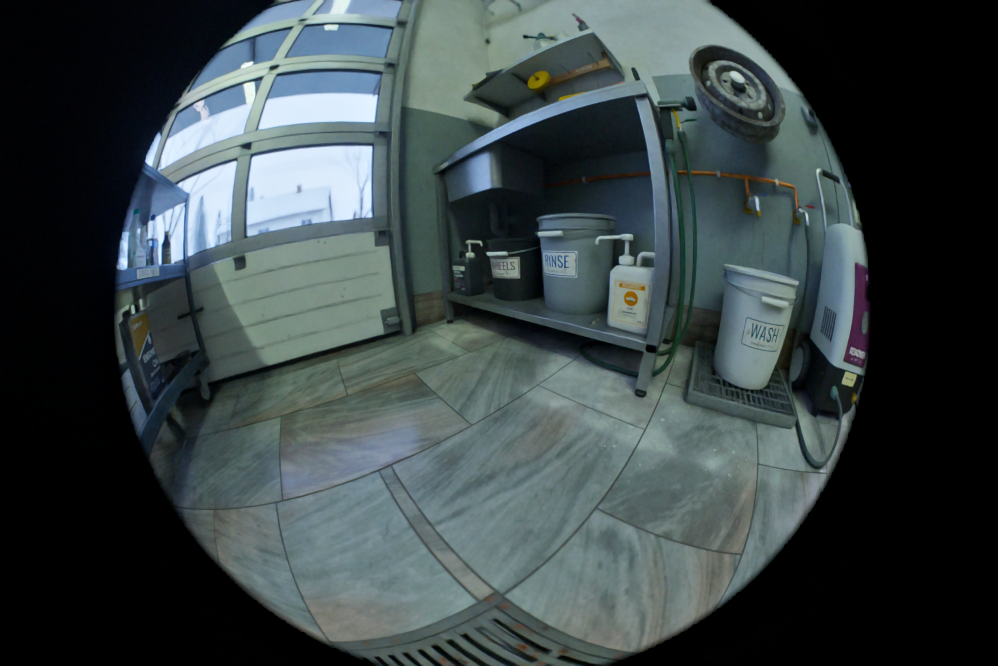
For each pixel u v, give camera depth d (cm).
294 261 74.4
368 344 103.2
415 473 37.5
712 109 32.3
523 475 37.2
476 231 141.6
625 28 40.0
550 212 120.9
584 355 81.7
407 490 33.2
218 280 48.9
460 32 88.4
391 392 65.9
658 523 19.7
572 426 49.2
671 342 84.6
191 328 38.4
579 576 15.1
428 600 11.9
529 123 59.6
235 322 57.3
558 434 47.3
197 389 31.9
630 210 87.8
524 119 60.4
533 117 57.7
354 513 25.4
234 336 57.1
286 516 18.3
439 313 133.6
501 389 67.3
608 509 26.2
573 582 14.3
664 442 37.3
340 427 48.0
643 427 43.8
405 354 92.6
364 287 98.8
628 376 66.2
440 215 113.0
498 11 80.5
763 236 42.9
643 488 28.2
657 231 44.1
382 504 29.0
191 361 30.0
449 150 117.0
